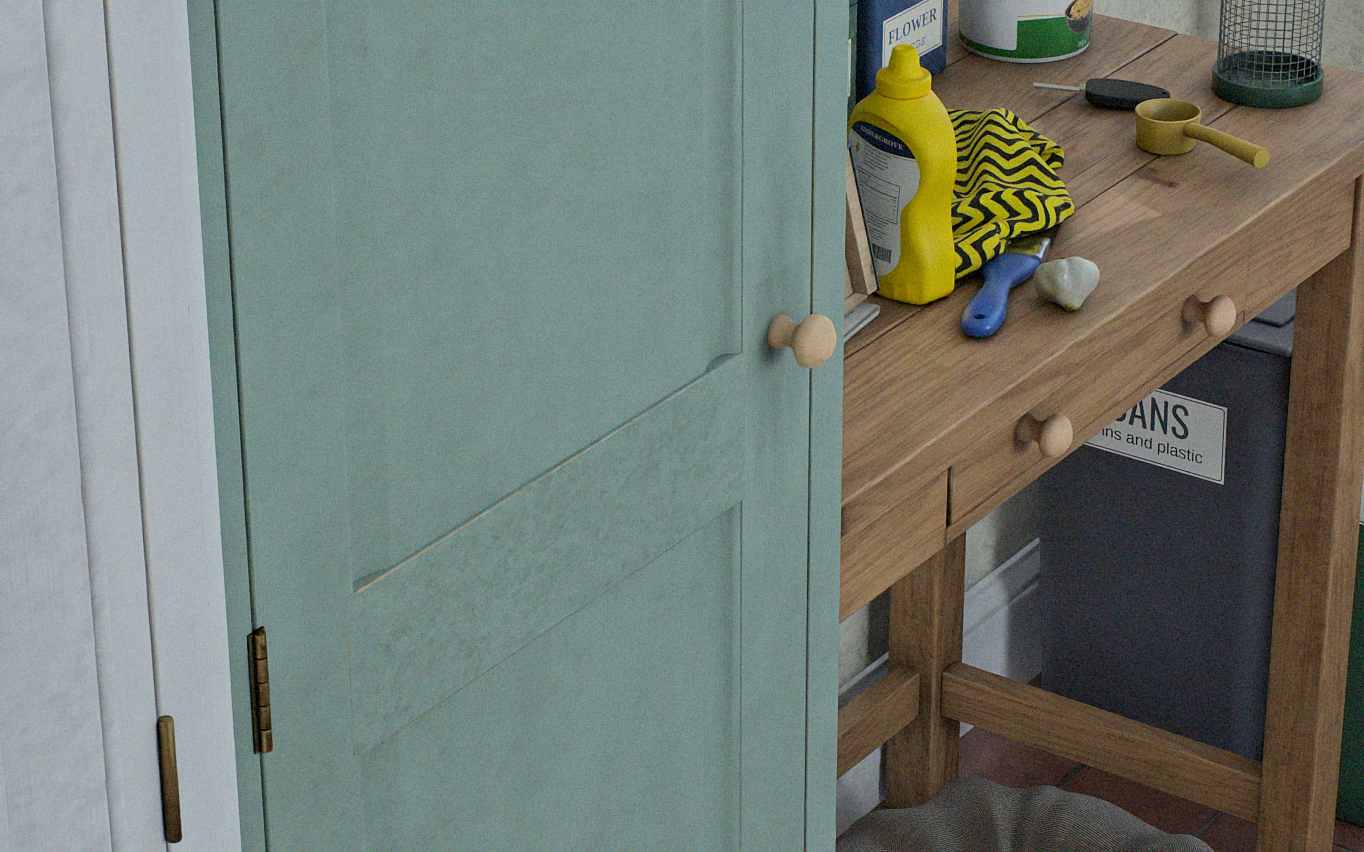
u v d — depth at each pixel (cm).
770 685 236.1
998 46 325.0
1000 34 324.4
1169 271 284.8
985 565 387.9
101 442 173.7
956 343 273.4
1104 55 326.8
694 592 226.1
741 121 216.8
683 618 225.8
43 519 85.5
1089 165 304.1
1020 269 282.0
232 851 190.6
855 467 255.5
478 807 212.2
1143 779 357.0
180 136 173.5
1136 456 370.2
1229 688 374.8
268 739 192.5
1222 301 293.9
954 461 262.5
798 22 219.1
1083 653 384.2
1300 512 333.9
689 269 216.6
